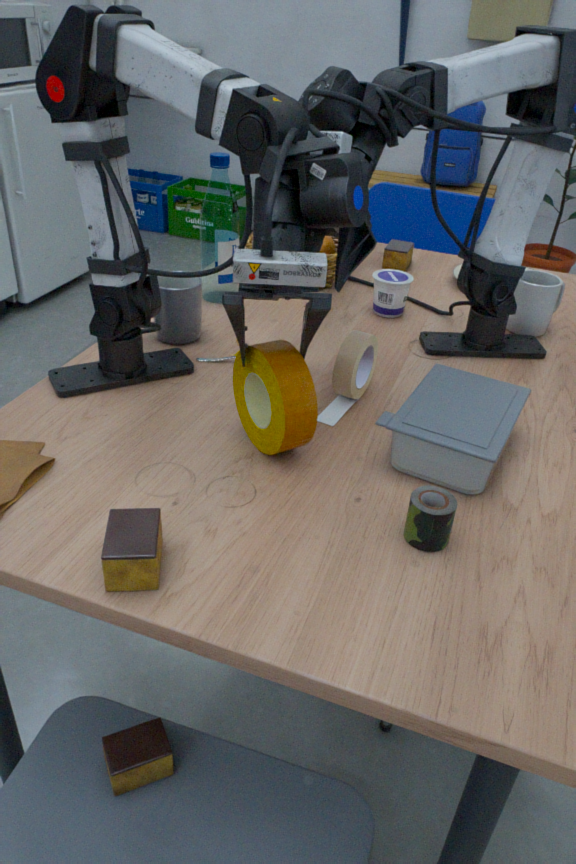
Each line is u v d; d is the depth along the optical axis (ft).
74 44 2.360
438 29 10.535
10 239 9.008
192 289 3.396
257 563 2.235
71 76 2.428
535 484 2.686
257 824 2.459
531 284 3.694
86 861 2.326
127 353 3.086
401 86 2.646
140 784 2.533
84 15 2.289
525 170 3.136
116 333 2.984
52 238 9.656
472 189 10.905
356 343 2.995
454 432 2.566
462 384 2.889
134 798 2.513
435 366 3.028
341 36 11.055
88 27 2.321
